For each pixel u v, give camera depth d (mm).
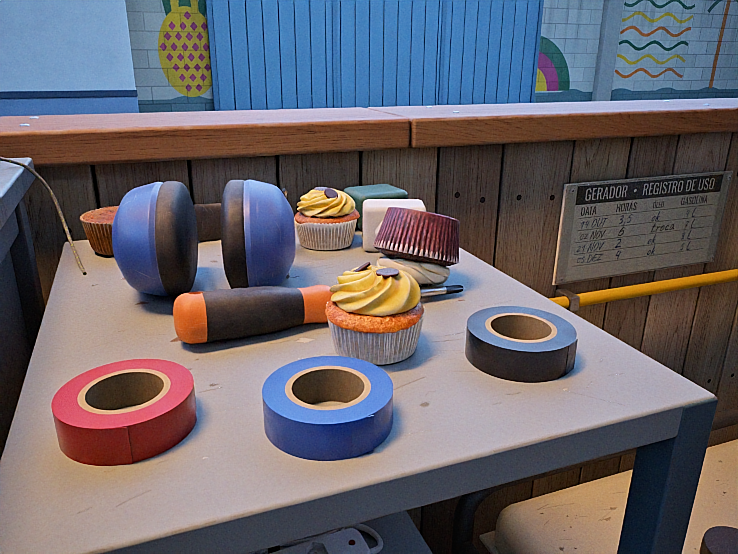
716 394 1097
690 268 963
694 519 741
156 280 400
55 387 321
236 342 372
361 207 593
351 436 262
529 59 8628
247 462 263
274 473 256
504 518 755
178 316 353
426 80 8174
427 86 8207
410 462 264
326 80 7701
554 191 817
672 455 321
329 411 267
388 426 281
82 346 366
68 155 575
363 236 538
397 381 329
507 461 277
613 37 8978
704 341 1034
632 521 355
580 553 689
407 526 747
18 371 502
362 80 7858
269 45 7309
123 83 4727
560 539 709
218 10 6985
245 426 289
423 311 352
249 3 7079
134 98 4784
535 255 841
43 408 302
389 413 279
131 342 371
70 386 285
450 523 954
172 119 657
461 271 496
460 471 268
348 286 340
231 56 7198
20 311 538
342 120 664
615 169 844
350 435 262
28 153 563
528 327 368
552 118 756
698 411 315
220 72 7210
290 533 245
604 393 319
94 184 620
